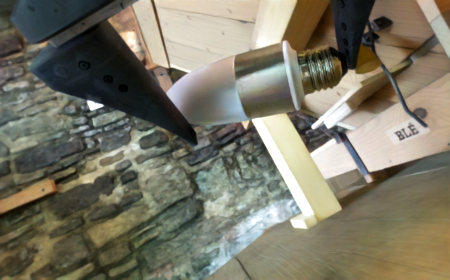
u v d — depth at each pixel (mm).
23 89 2159
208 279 690
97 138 2079
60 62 109
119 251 1813
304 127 2231
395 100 583
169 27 931
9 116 2043
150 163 2034
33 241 1807
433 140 509
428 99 484
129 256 1837
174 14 844
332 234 523
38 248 1792
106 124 2118
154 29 992
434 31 423
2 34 2298
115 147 2046
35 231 1824
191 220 1950
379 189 709
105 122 2107
